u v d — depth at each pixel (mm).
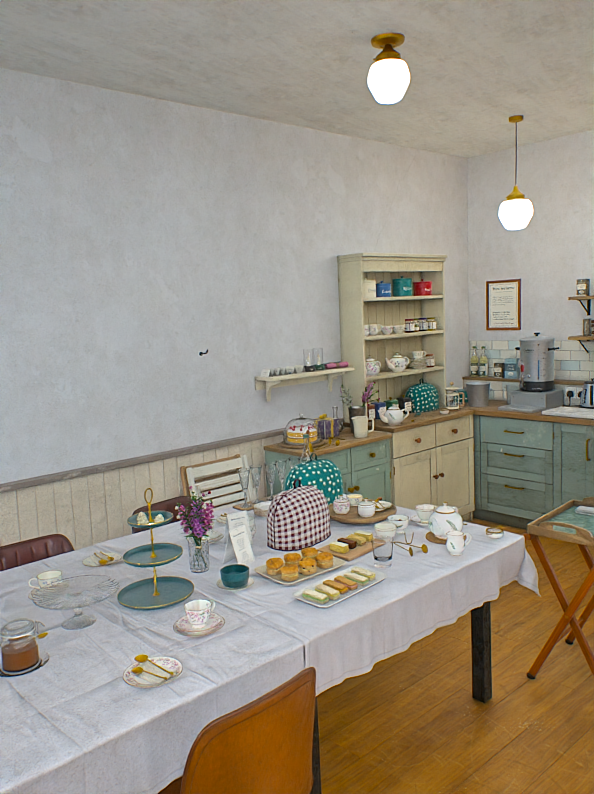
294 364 4800
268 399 4612
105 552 2992
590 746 2760
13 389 3523
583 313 5414
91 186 3730
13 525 3524
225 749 1625
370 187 5198
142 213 3943
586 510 3345
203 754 1604
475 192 5974
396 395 5543
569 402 5470
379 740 2845
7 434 3518
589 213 5291
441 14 2992
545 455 5089
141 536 3180
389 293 5110
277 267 4639
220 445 4325
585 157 5265
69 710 1808
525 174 5626
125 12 2833
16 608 2461
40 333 3596
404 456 4928
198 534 2681
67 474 3666
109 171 3794
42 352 3609
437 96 4164
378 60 3218
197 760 1603
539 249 5614
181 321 4162
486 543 2887
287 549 2897
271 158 4545
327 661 2185
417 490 5066
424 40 3274
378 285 5084
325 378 4987
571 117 4822
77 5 2756
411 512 3356
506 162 5734
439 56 3495
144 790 1755
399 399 5410
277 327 4674
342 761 2726
